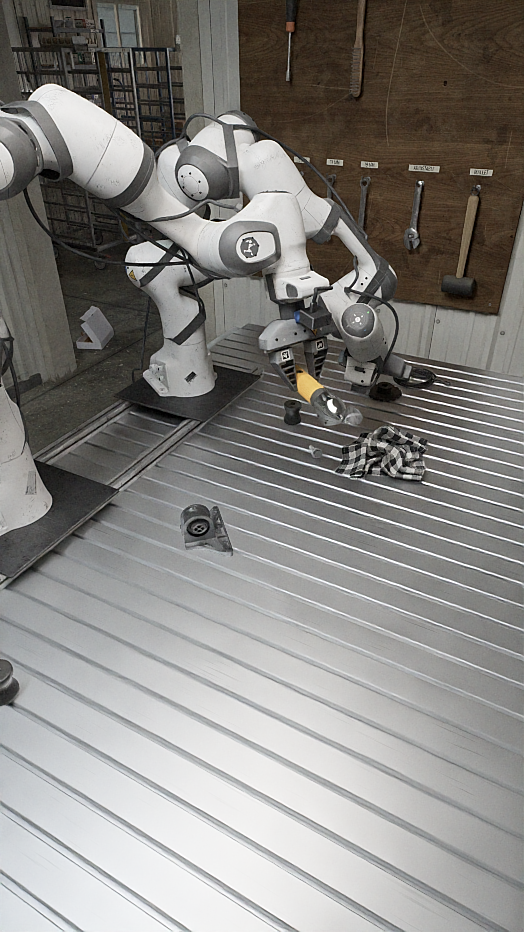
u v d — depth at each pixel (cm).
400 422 158.5
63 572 113.5
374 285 129.7
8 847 74.8
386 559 116.1
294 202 104.8
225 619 103.9
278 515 127.0
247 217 102.4
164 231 107.4
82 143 87.2
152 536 121.7
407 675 94.5
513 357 217.8
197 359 159.5
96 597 109.1
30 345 328.8
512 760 83.4
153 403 160.0
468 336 221.2
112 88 497.1
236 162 114.3
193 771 82.2
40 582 111.4
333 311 130.5
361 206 208.6
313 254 229.6
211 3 206.3
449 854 73.9
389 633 101.6
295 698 91.2
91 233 491.6
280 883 71.3
